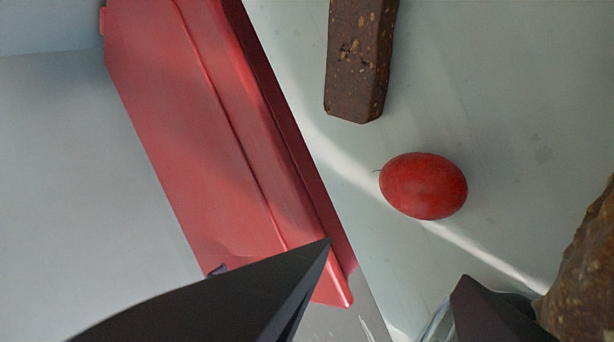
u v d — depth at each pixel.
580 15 0.083
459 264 0.142
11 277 0.490
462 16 0.105
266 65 0.290
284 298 0.053
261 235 0.331
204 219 0.457
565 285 0.076
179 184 0.486
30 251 0.510
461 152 0.122
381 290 0.190
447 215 0.109
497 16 0.098
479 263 0.134
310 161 0.295
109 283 0.564
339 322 0.845
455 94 0.116
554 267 0.112
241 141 0.298
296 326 0.075
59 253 0.532
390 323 0.195
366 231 0.181
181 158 0.433
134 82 0.469
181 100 0.359
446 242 0.143
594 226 0.073
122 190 0.609
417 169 0.111
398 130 0.140
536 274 0.118
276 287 0.056
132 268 0.590
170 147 0.452
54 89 0.579
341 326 0.846
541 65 0.094
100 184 0.590
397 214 0.159
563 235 0.106
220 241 0.439
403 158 0.121
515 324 0.059
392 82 0.134
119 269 0.578
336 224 0.297
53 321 0.508
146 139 0.536
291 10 0.161
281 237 0.304
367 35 0.120
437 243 0.147
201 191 0.421
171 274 0.628
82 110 0.598
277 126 0.273
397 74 0.131
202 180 0.403
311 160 0.296
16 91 0.545
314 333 0.792
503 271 0.127
